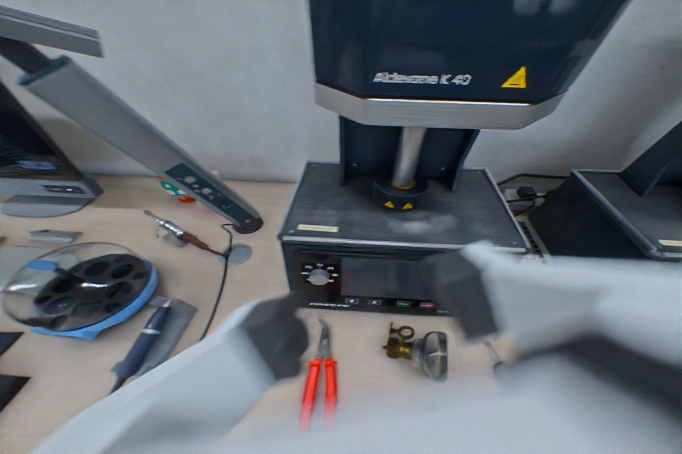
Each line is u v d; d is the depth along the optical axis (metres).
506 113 0.221
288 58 0.554
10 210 0.736
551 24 0.170
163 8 0.496
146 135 0.413
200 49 0.550
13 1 0.501
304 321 0.069
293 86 0.602
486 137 0.680
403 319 0.525
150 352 0.461
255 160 0.795
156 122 0.706
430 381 0.446
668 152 0.445
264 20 0.501
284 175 0.840
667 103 0.581
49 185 0.640
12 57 0.298
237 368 0.052
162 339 0.480
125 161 0.833
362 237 0.403
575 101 0.590
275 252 0.647
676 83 0.546
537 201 0.744
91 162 0.847
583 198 0.514
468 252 0.057
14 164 0.597
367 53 0.192
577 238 0.520
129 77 0.609
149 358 0.450
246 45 0.539
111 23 0.521
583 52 0.200
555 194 0.588
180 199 0.766
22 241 0.664
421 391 0.435
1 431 0.391
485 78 0.200
